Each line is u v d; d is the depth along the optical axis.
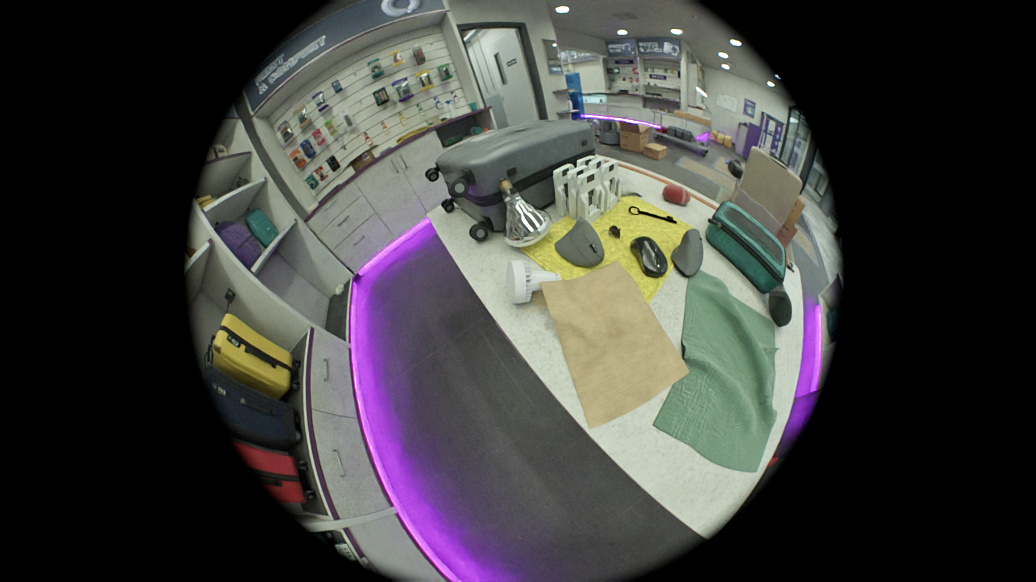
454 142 1.499
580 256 0.356
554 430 0.581
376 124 1.155
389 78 0.894
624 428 0.180
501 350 0.865
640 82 2.464
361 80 0.737
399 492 0.401
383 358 0.962
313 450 0.224
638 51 1.725
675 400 0.174
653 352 0.228
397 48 0.685
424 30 0.650
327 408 0.461
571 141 0.429
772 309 0.137
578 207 0.412
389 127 1.252
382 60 0.705
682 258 0.287
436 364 0.882
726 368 0.158
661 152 1.728
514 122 2.634
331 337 0.805
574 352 0.275
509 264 0.338
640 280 0.317
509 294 0.348
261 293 0.372
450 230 0.589
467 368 0.839
